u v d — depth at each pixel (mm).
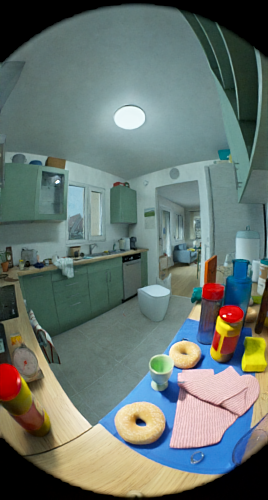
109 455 67
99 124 1381
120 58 493
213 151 1879
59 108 909
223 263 1226
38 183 1484
